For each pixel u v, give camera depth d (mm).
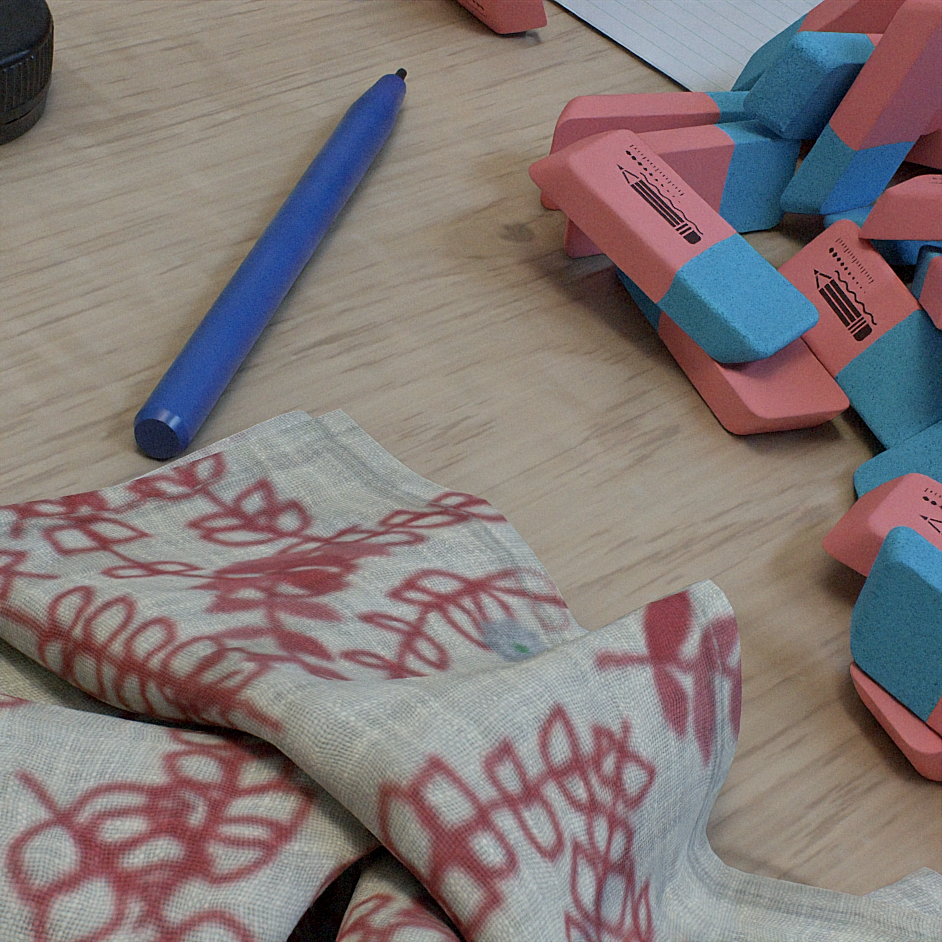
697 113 460
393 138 471
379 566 334
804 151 501
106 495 361
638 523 390
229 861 273
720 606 319
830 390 416
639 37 523
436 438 397
